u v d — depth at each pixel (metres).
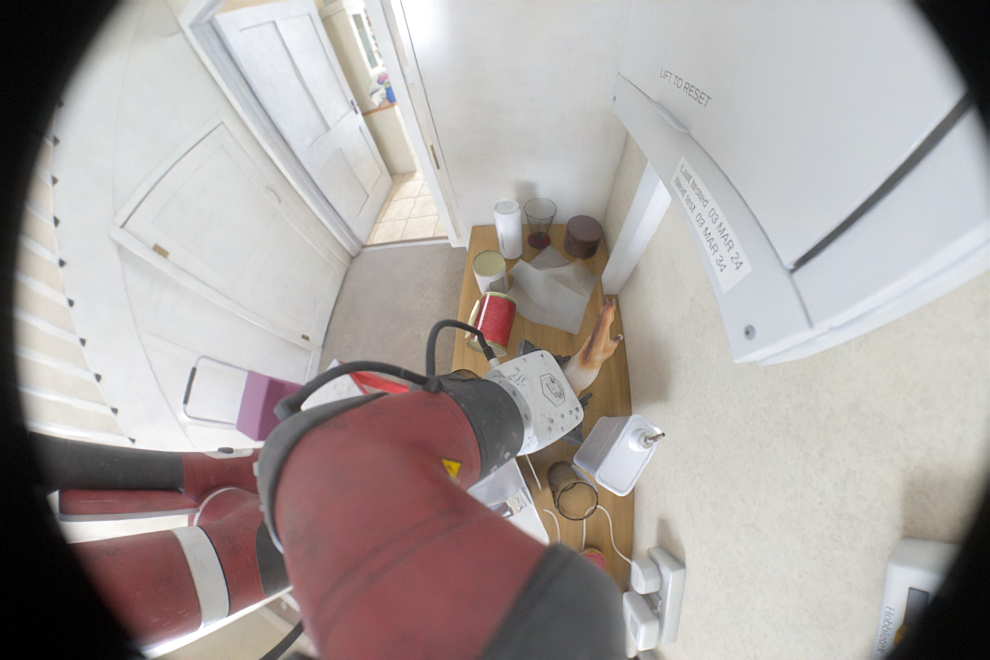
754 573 0.088
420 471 0.077
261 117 0.683
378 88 1.818
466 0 0.199
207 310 0.634
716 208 0.124
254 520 0.128
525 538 0.056
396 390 0.920
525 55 0.294
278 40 0.529
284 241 1.140
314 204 1.312
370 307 1.663
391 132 1.951
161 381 0.365
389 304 1.663
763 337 0.092
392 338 1.545
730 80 0.073
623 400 0.482
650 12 0.109
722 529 0.152
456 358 0.545
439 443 0.117
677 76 0.117
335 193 1.465
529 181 0.574
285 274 1.177
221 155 0.566
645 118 0.193
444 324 0.213
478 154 0.500
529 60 0.303
